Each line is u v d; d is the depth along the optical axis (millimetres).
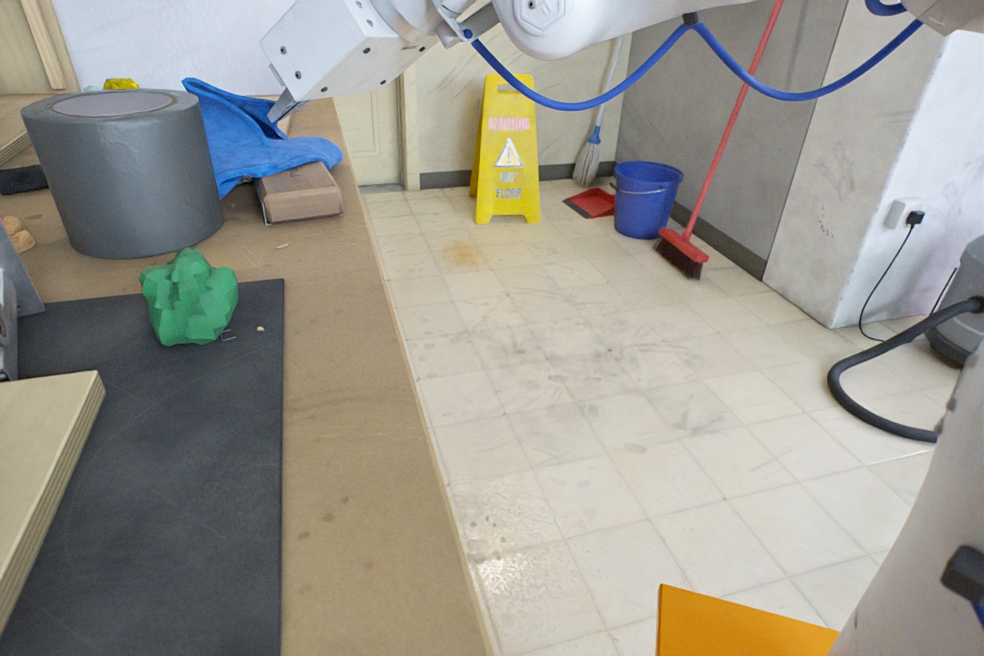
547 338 1854
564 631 1046
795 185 1995
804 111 1920
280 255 447
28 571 211
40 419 259
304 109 859
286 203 486
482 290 2107
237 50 928
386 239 2458
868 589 259
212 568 215
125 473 253
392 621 204
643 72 482
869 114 1698
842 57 1761
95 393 285
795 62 1931
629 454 1428
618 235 2555
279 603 205
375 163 2955
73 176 401
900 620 227
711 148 2398
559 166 3126
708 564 1170
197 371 316
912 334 1656
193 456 263
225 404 294
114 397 296
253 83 958
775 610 1089
